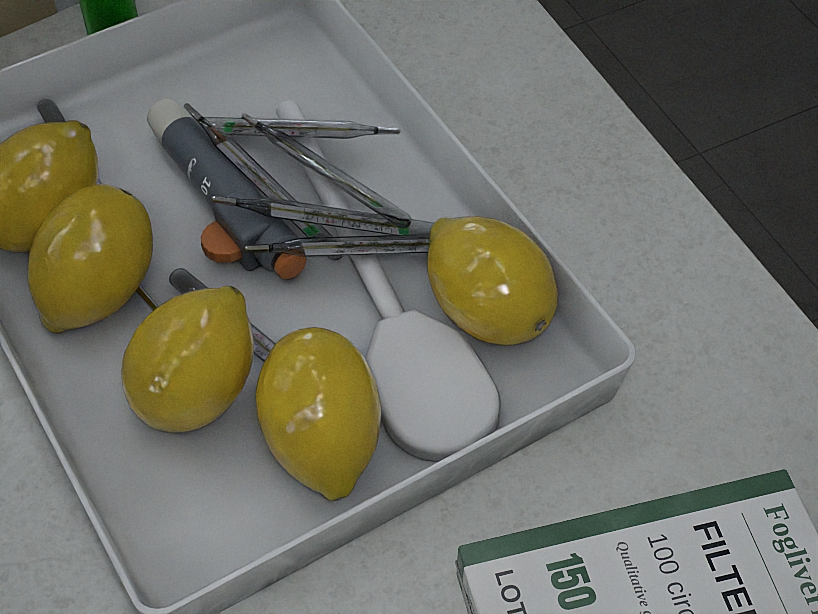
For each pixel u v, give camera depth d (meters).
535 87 0.823
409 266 0.736
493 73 0.830
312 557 0.622
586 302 0.680
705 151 2.008
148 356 0.631
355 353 0.637
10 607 0.622
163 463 0.663
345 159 0.784
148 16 0.806
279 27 0.852
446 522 0.646
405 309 0.719
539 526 0.645
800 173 1.980
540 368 0.695
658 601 0.589
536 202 0.767
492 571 0.598
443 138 0.752
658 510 0.616
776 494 0.620
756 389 0.690
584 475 0.661
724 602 0.588
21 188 0.697
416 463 0.662
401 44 0.846
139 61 0.824
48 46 0.848
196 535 0.640
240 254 0.720
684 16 2.187
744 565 0.599
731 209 1.940
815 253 1.890
